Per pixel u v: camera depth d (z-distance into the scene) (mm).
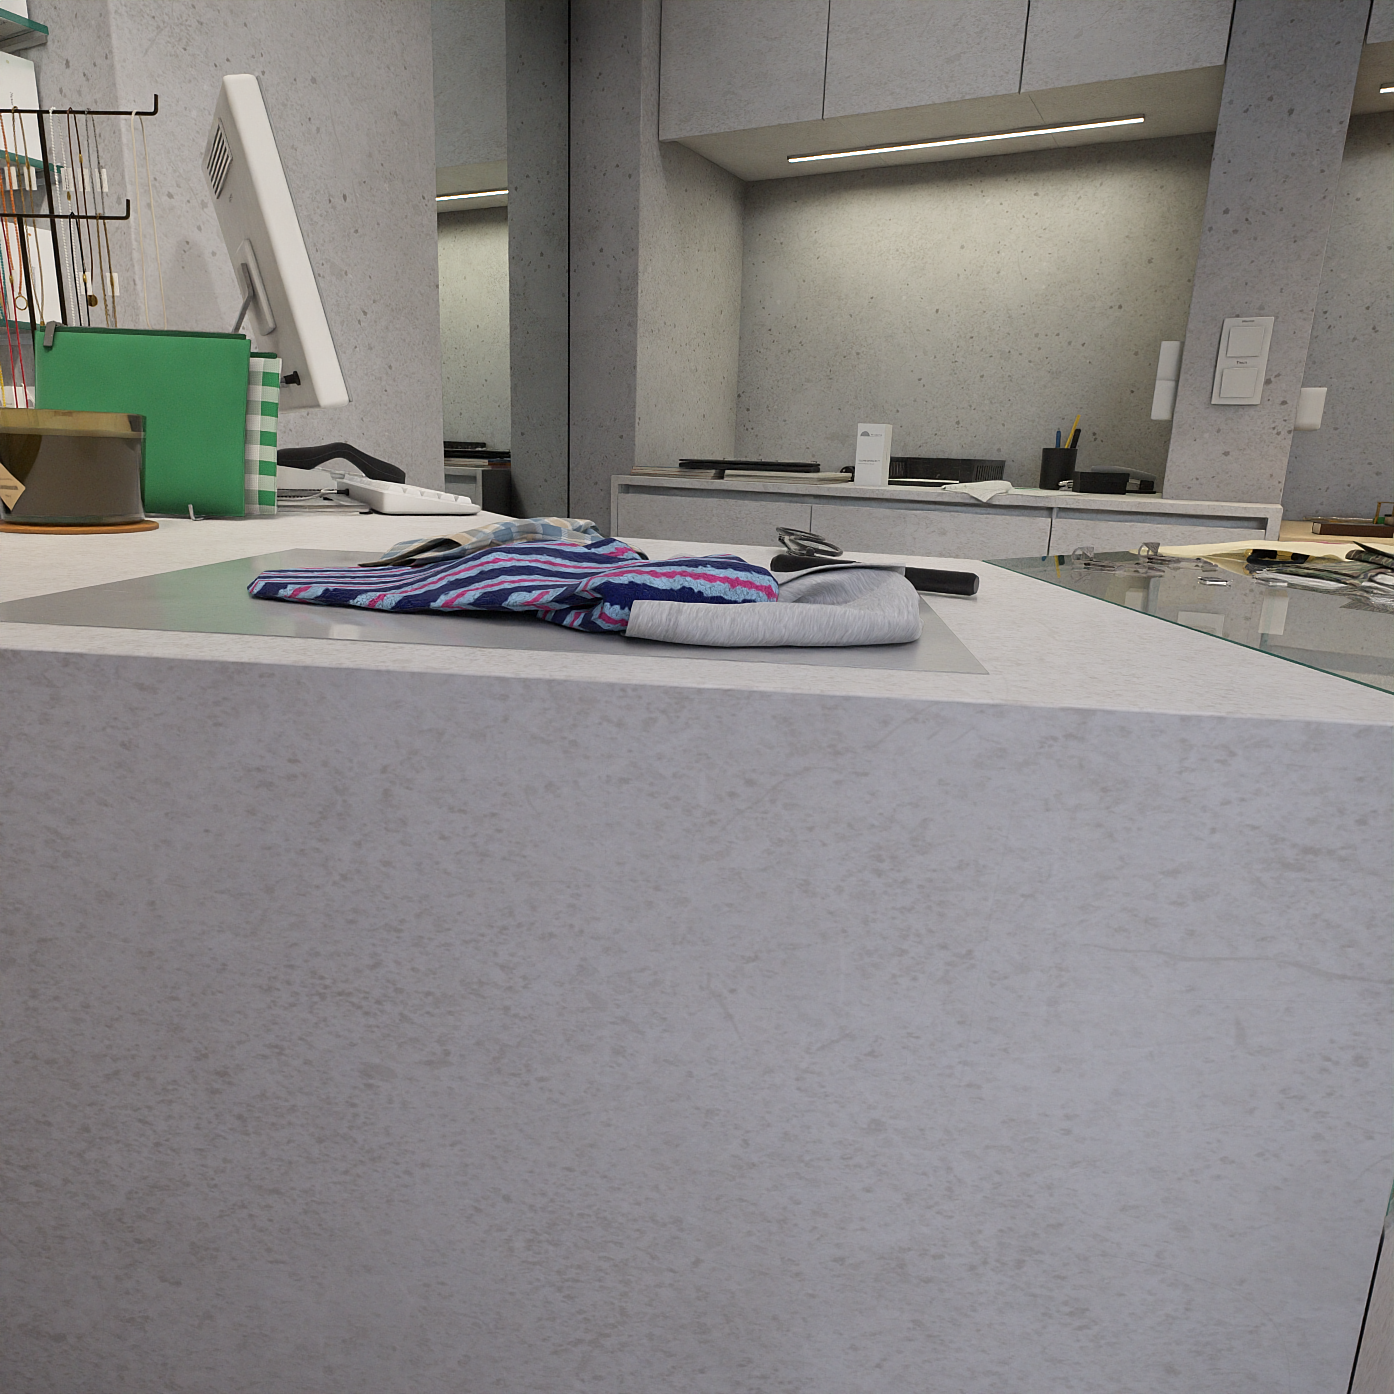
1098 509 1878
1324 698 361
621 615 417
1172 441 1916
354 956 389
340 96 1527
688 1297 410
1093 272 2341
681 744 356
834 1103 383
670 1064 386
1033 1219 386
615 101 2250
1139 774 342
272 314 1077
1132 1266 387
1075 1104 373
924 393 2576
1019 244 2404
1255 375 1819
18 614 431
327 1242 422
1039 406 2451
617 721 356
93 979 403
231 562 631
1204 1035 362
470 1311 423
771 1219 398
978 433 2531
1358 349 2134
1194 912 351
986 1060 373
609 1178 401
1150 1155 375
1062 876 353
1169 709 338
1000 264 2432
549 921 377
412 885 379
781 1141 389
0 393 1396
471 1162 406
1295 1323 385
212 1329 438
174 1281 434
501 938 381
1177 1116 370
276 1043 401
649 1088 390
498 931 380
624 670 367
